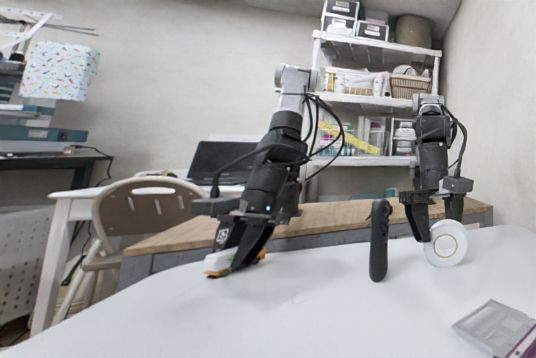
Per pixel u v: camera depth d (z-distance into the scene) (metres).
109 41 1.315
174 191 0.987
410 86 1.867
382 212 0.375
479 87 1.252
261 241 0.394
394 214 0.692
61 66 0.942
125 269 0.361
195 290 0.308
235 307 0.280
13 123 0.922
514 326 0.276
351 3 1.704
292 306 0.292
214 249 0.367
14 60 0.965
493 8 1.167
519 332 0.250
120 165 1.277
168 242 0.402
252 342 0.229
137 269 0.369
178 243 0.404
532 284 0.374
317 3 1.739
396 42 1.920
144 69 1.382
